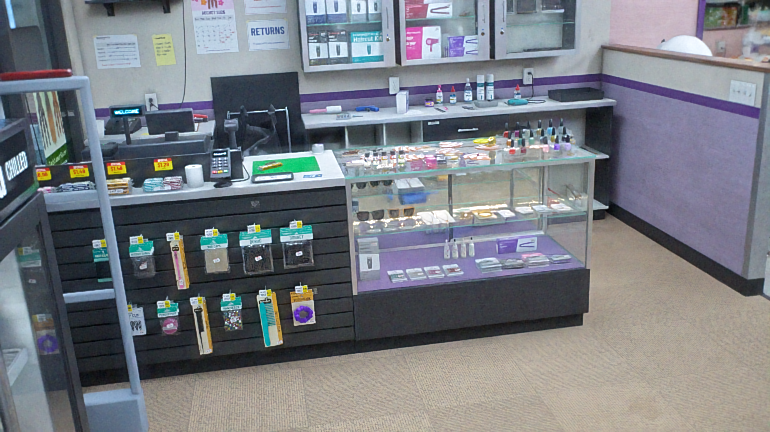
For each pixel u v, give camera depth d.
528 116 5.371
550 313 3.586
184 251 3.190
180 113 3.214
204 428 2.976
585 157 3.360
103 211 2.650
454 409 3.023
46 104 4.181
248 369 3.432
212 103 4.968
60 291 1.529
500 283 3.490
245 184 3.155
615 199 5.351
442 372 3.319
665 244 4.709
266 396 3.192
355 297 3.381
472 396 3.112
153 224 3.120
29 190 1.408
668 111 4.532
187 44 4.829
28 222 1.374
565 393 3.100
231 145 3.576
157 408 3.140
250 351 3.371
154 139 3.299
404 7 4.715
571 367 3.307
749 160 3.808
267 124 4.891
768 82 3.605
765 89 3.632
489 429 2.875
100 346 3.240
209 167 3.213
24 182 1.383
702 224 4.284
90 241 3.096
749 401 2.976
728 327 3.608
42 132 4.058
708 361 3.300
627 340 3.529
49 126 4.198
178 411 3.109
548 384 3.176
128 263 3.152
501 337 3.622
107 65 4.781
